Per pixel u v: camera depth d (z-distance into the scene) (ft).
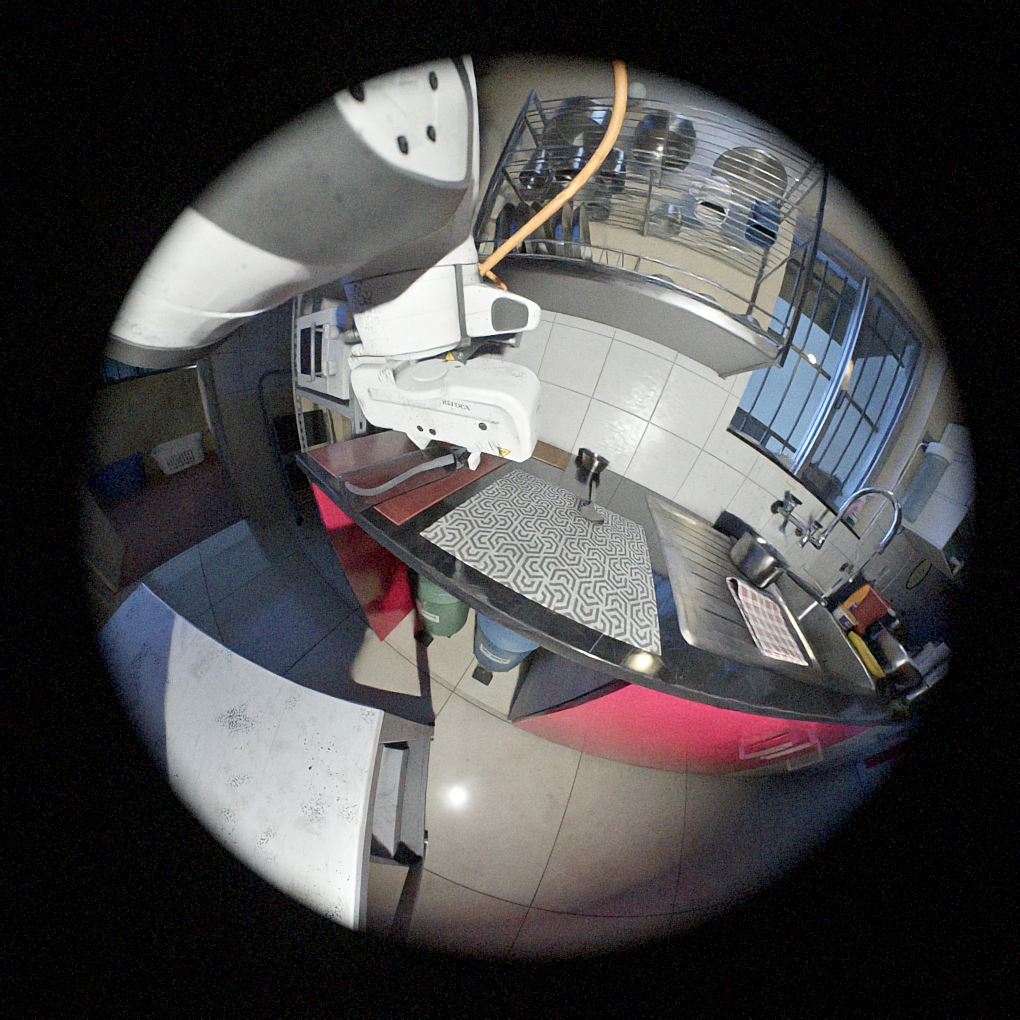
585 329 1.738
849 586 1.231
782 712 0.358
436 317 0.296
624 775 1.565
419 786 0.911
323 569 2.855
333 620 2.313
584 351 1.846
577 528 1.095
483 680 2.389
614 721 0.894
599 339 1.739
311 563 2.823
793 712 0.336
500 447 0.602
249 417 1.952
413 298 0.249
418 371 0.489
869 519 0.931
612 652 0.564
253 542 2.458
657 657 0.568
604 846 0.791
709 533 1.730
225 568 1.804
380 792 0.659
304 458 0.887
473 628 3.079
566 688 1.193
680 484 2.025
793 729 0.419
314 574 2.704
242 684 0.210
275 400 2.289
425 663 2.399
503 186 1.085
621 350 1.712
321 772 0.178
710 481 1.869
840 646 0.754
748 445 1.547
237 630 1.377
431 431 0.617
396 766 0.864
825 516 1.291
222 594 1.523
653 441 1.971
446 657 2.570
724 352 1.008
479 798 1.210
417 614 2.958
